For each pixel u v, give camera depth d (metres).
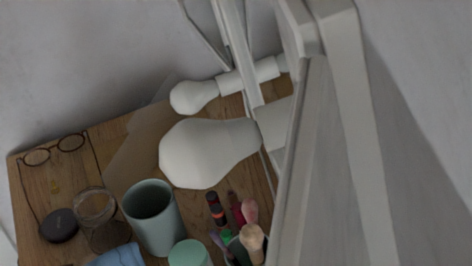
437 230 0.490
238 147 0.568
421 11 0.370
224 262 1.461
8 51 1.614
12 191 1.694
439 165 0.433
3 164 1.796
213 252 1.480
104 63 1.675
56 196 1.655
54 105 1.719
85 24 1.607
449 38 0.345
